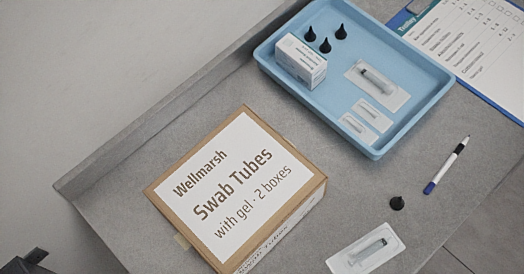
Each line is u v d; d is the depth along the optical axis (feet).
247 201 2.442
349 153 2.840
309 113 2.968
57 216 2.888
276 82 3.077
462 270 5.372
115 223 2.733
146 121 2.791
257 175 2.500
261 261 2.598
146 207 2.764
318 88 3.030
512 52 3.065
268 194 2.452
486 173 2.743
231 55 2.974
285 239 2.642
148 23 2.348
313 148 2.866
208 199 2.458
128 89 2.571
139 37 2.368
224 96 3.053
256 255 2.438
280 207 2.420
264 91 3.053
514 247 5.448
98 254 3.603
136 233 2.702
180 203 2.457
